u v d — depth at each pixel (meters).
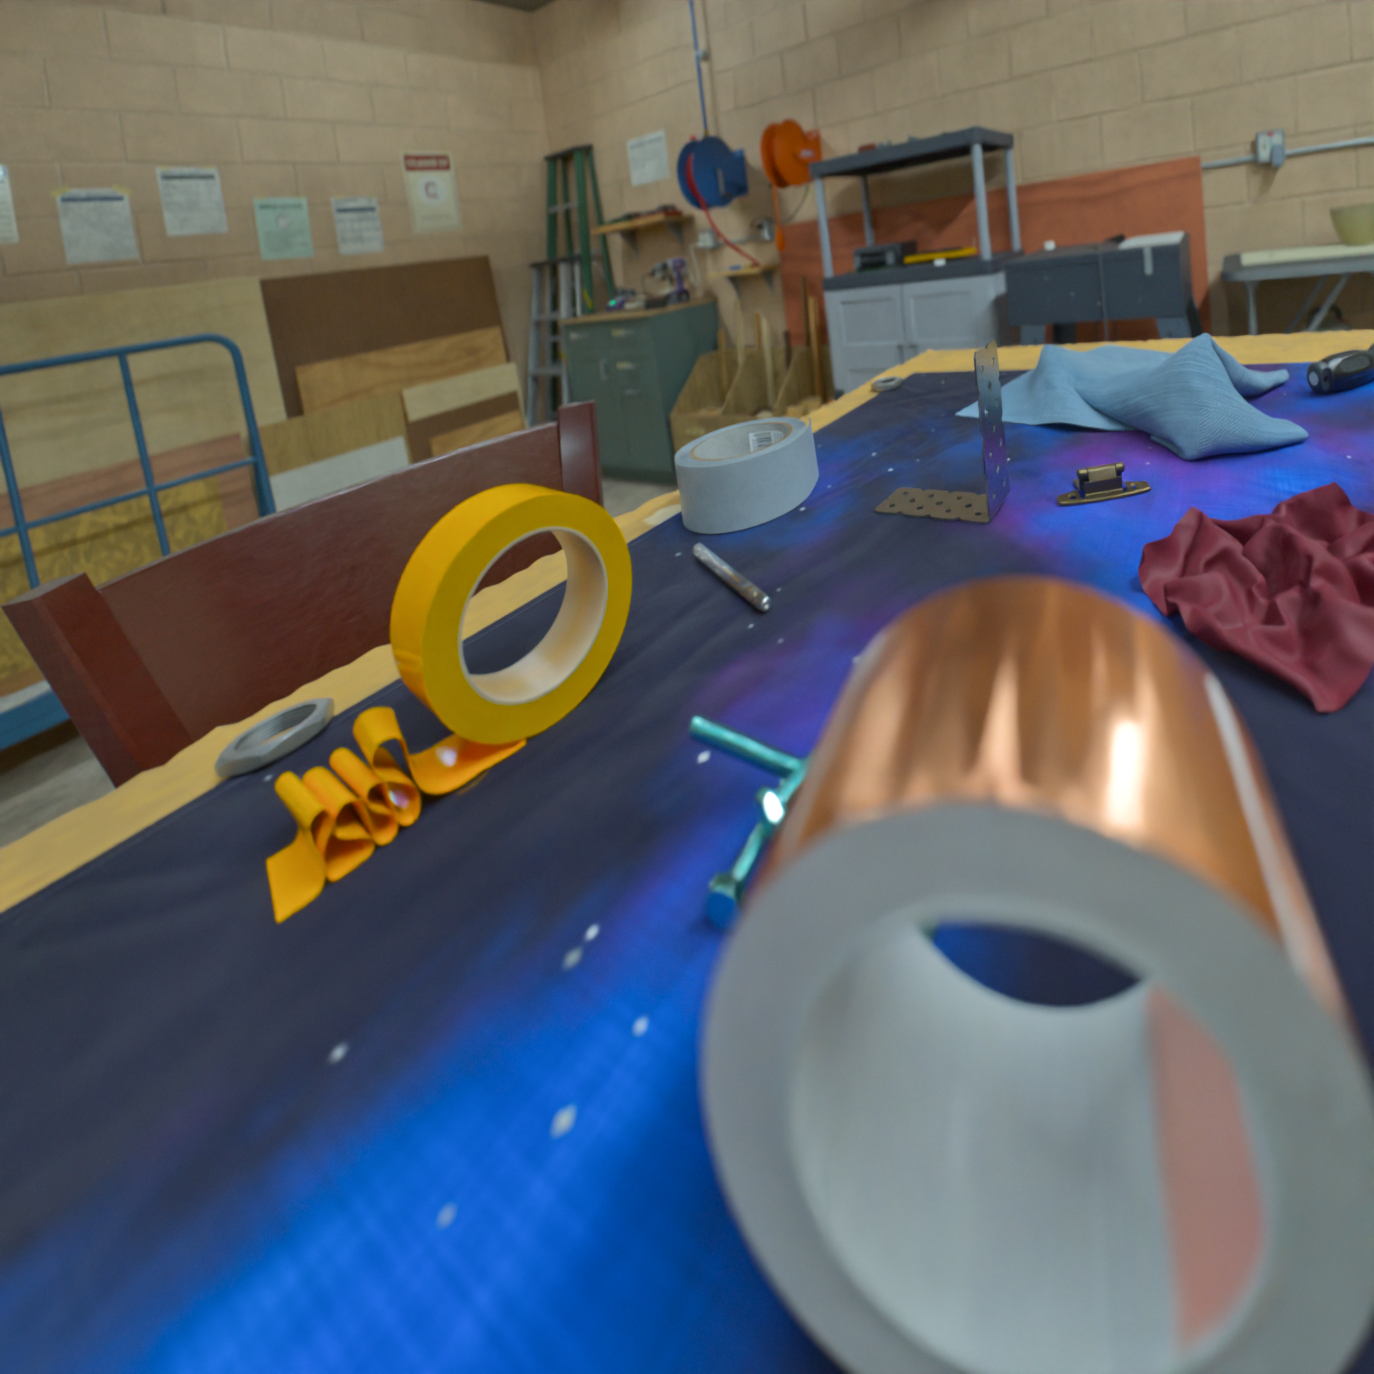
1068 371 0.731
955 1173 0.112
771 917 0.090
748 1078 0.094
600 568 0.306
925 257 2.815
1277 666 0.242
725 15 3.604
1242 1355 0.083
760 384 3.593
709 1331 0.110
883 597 0.349
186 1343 0.110
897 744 0.096
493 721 0.260
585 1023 0.163
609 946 0.183
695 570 0.409
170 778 0.272
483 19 4.125
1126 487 0.439
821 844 0.087
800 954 0.090
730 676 0.300
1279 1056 0.078
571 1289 0.117
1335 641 0.245
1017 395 0.682
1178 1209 0.100
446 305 3.750
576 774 0.251
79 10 2.533
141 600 0.483
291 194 3.189
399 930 0.193
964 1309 0.098
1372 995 0.146
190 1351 0.109
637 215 4.032
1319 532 0.334
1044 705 0.097
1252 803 0.099
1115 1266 0.100
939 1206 0.108
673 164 3.936
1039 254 2.339
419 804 0.236
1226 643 0.258
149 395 2.504
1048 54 2.784
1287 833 0.188
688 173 3.403
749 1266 0.118
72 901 0.210
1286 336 0.789
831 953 0.089
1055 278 2.135
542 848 0.218
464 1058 0.157
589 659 0.297
